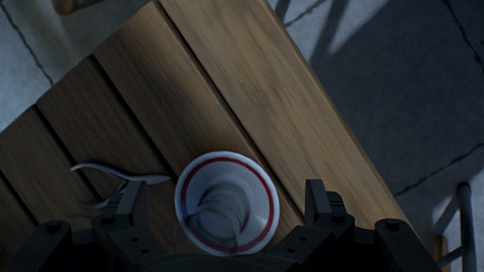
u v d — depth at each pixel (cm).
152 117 67.5
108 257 21.6
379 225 22.6
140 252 19.8
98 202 72.0
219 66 64.3
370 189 64.5
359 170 64.2
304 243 20.3
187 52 64.9
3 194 74.5
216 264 14.5
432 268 19.6
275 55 62.8
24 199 74.1
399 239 21.5
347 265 22.9
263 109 64.6
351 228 22.7
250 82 64.1
